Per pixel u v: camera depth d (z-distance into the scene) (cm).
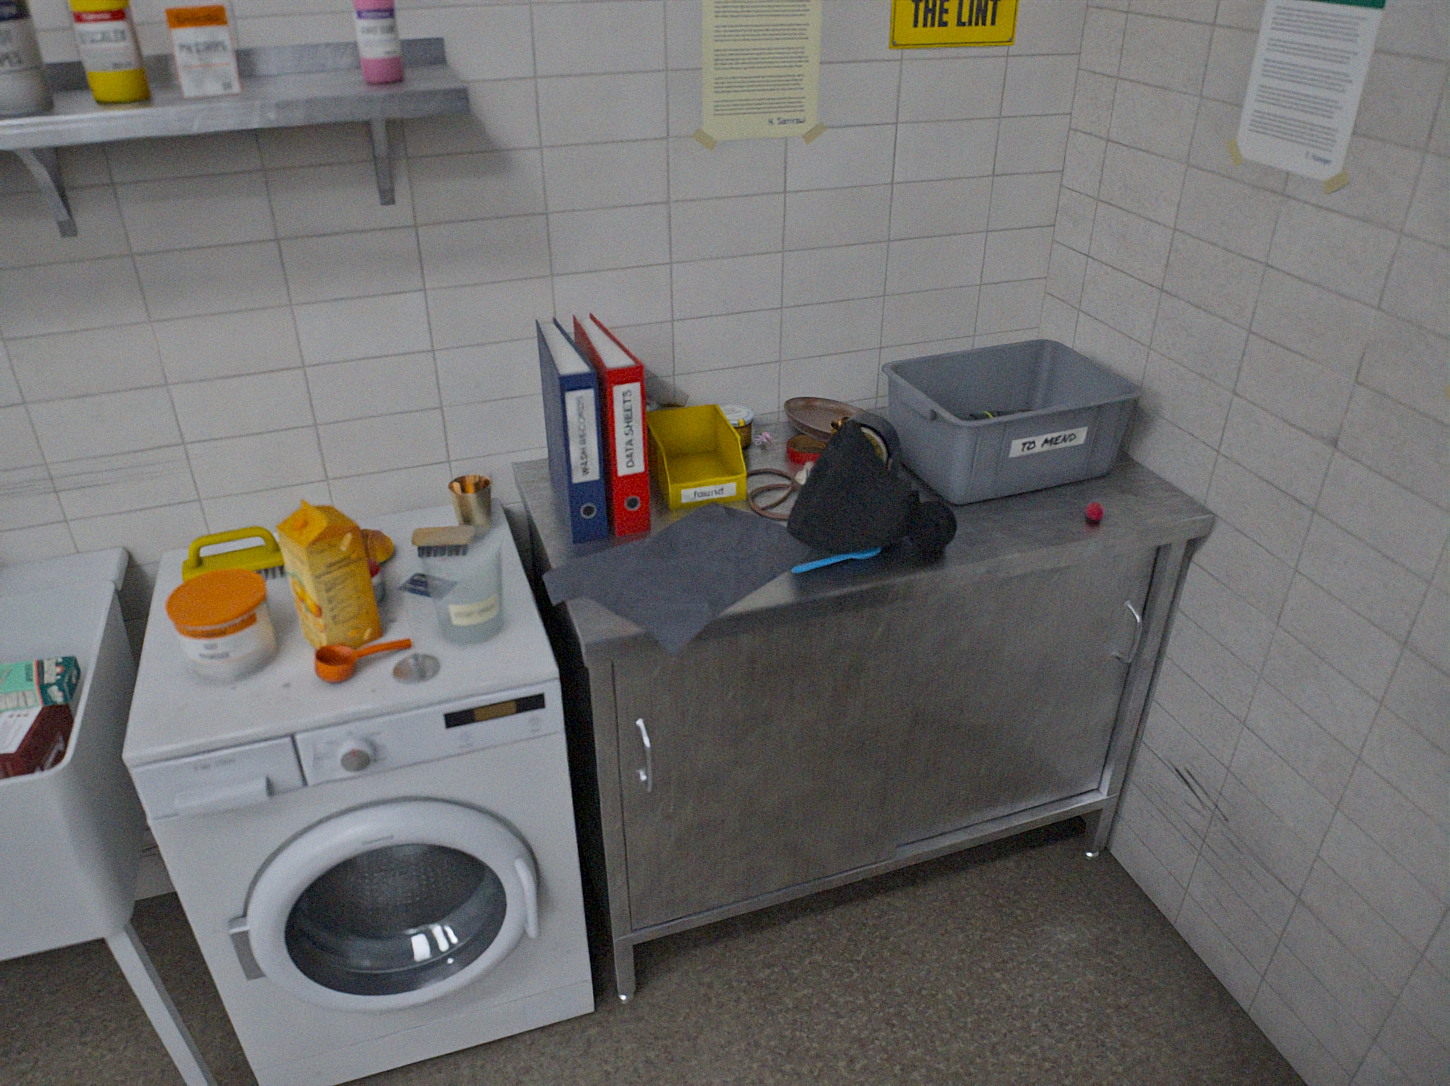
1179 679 202.9
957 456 181.3
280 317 174.5
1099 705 209.7
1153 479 195.4
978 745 203.2
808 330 208.8
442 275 180.1
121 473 178.2
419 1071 190.3
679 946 214.1
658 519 183.1
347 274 174.8
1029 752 209.6
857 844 202.3
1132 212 193.2
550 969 189.0
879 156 195.6
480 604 157.3
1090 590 192.1
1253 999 196.9
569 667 183.6
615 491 173.5
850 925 218.4
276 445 184.9
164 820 146.8
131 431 175.4
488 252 180.8
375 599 169.4
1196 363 184.4
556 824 171.8
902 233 205.1
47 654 176.2
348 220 170.7
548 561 174.5
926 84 191.6
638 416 168.3
